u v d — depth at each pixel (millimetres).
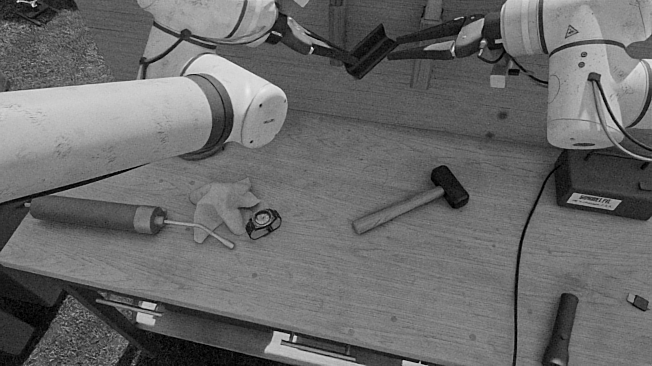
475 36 771
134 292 1004
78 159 446
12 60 2771
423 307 958
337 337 933
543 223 1064
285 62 1158
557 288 973
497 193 1115
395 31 1012
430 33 868
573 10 671
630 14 636
